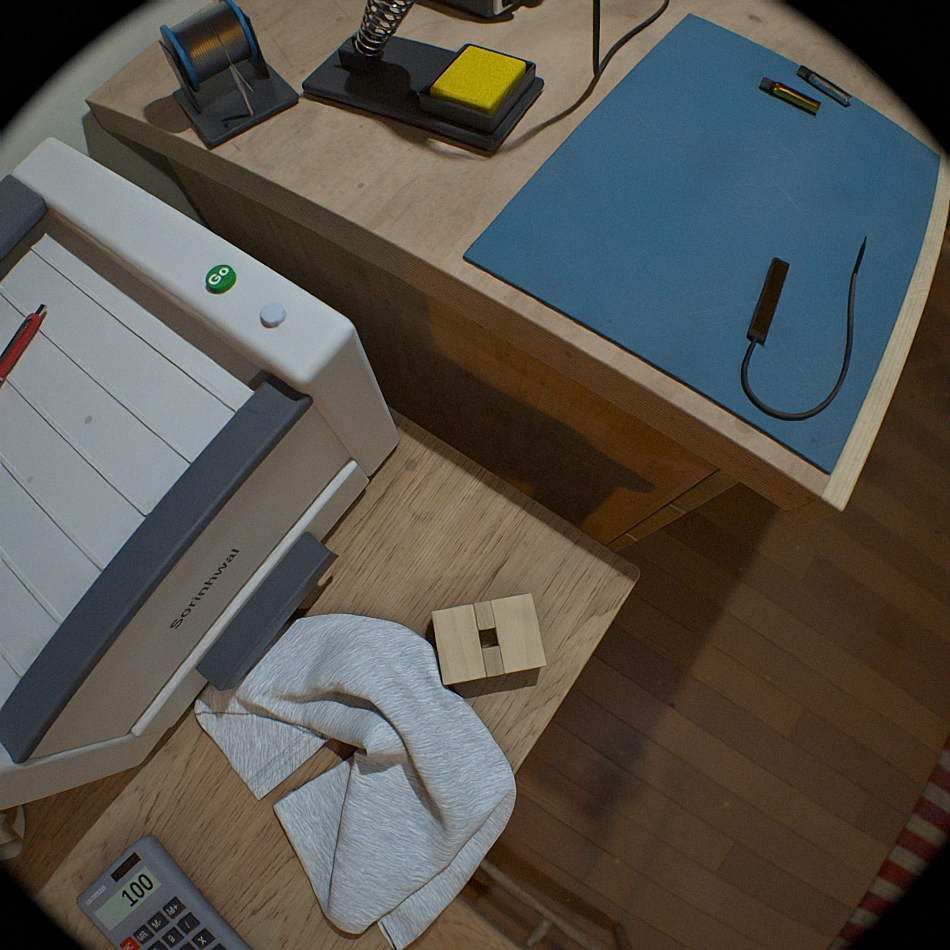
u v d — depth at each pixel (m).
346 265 0.467
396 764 0.385
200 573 0.306
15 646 0.267
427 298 0.430
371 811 0.371
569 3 0.398
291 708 0.400
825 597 1.133
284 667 0.399
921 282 0.316
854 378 0.295
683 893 0.985
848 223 0.326
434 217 0.334
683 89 0.361
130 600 0.261
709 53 0.374
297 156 0.353
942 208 0.335
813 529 1.174
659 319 0.307
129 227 0.306
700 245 0.321
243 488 0.292
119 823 0.387
